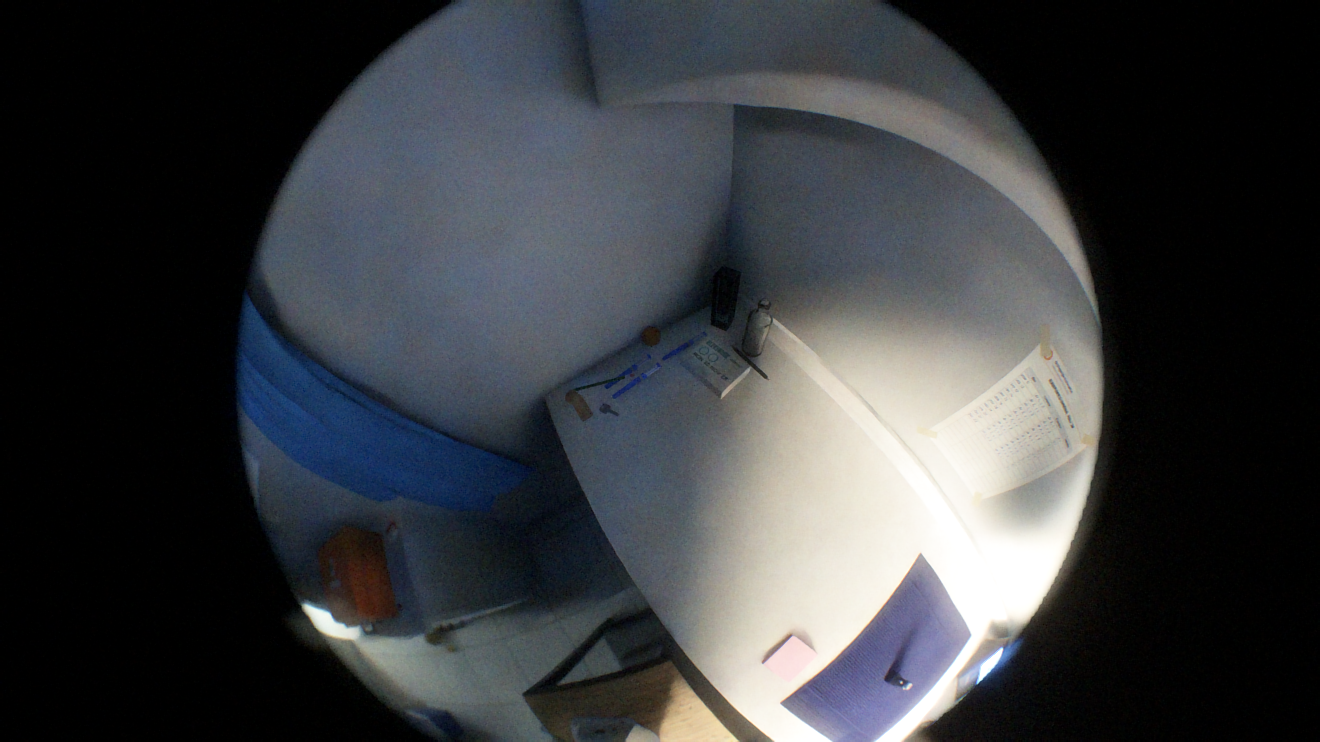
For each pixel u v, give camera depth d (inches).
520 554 38.49
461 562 23.75
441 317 12.32
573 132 9.49
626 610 36.17
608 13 2.75
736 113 12.24
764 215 17.15
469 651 25.93
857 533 13.89
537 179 10.55
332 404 6.35
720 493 17.16
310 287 4.16
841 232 12.57
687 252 21.24
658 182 14.76
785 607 11.91
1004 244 3.96
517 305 15.64
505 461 23.15
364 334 8.69
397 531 16.86
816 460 17.62
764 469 17.79
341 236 4.63
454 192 8.18
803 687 7.67
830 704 5.94
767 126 11.40
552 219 12.92
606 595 37.97
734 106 11.86
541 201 11.68
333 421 6.54
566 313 18.77
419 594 13.41
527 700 9.24
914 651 6.29
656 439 19.94
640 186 14.37
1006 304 5.08
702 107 11.30
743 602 12.58
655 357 24.58
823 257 14.94
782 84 3.09
